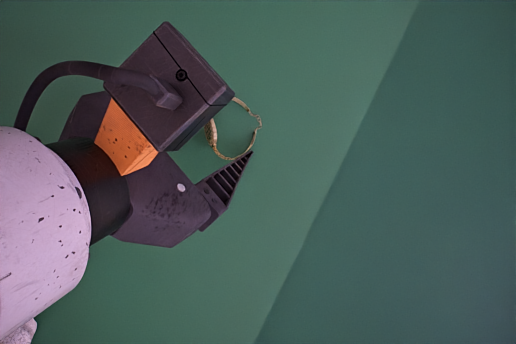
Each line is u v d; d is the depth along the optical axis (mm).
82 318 316
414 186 335
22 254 110
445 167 337
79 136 180
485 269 323
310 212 331
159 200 187
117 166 168
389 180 335
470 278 322
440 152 340
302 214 330
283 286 321
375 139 341
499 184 335
